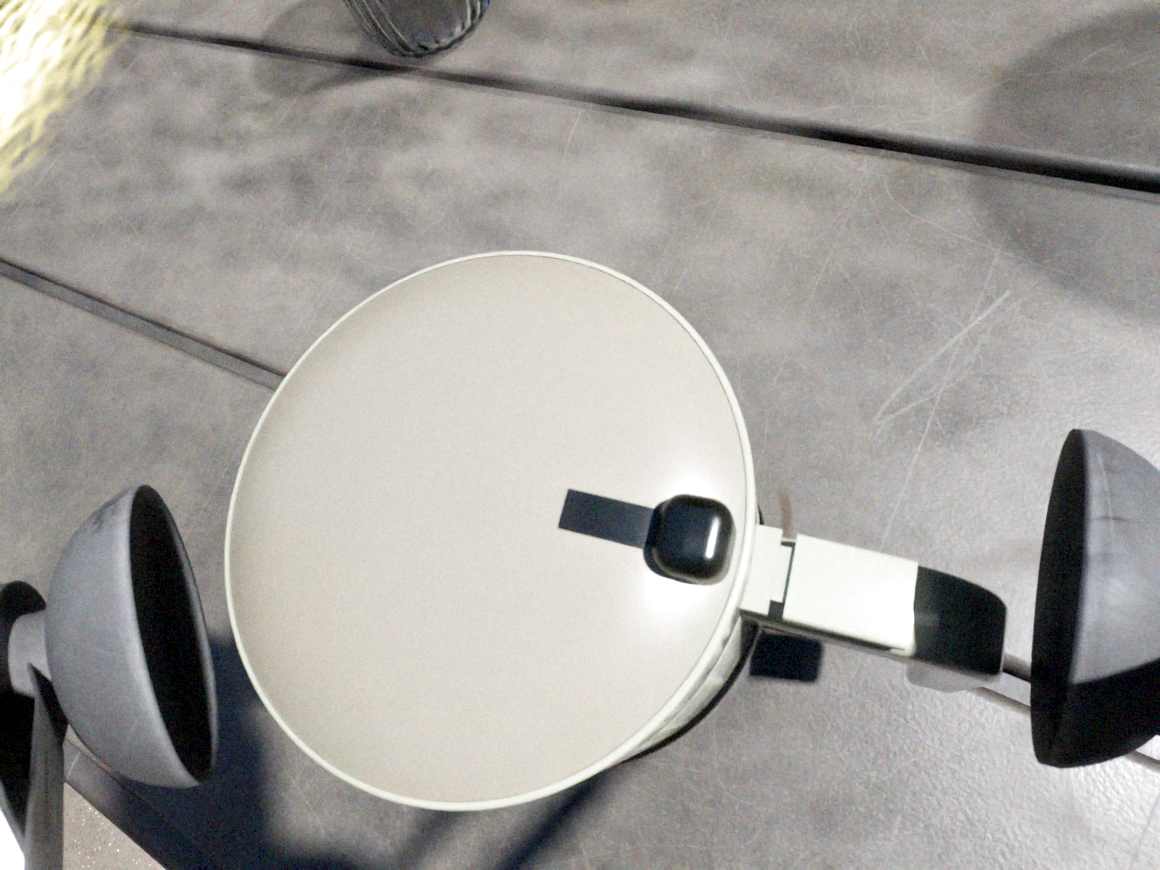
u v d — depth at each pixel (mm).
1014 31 229
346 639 87
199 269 300
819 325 214
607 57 275
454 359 95
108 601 75
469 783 81
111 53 377
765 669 187
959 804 165
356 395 99
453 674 82
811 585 86
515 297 98
